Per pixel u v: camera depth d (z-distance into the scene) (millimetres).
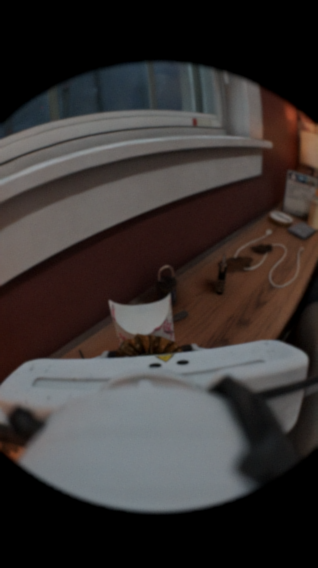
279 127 599
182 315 397
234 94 392
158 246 439
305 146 674
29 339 313
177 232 461
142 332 177
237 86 366
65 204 250
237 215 622
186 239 494
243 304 418
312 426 337
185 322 398
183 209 441
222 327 381
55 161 192
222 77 368
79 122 262
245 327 375
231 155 439
